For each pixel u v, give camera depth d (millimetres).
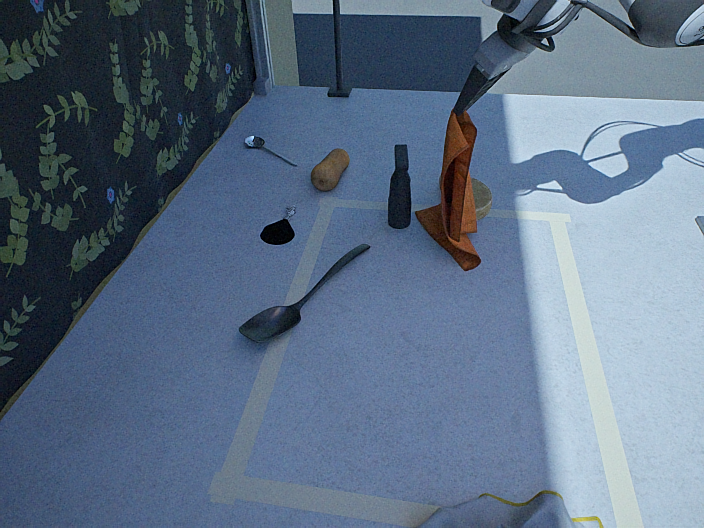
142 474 635
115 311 851
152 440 670
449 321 815
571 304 836
